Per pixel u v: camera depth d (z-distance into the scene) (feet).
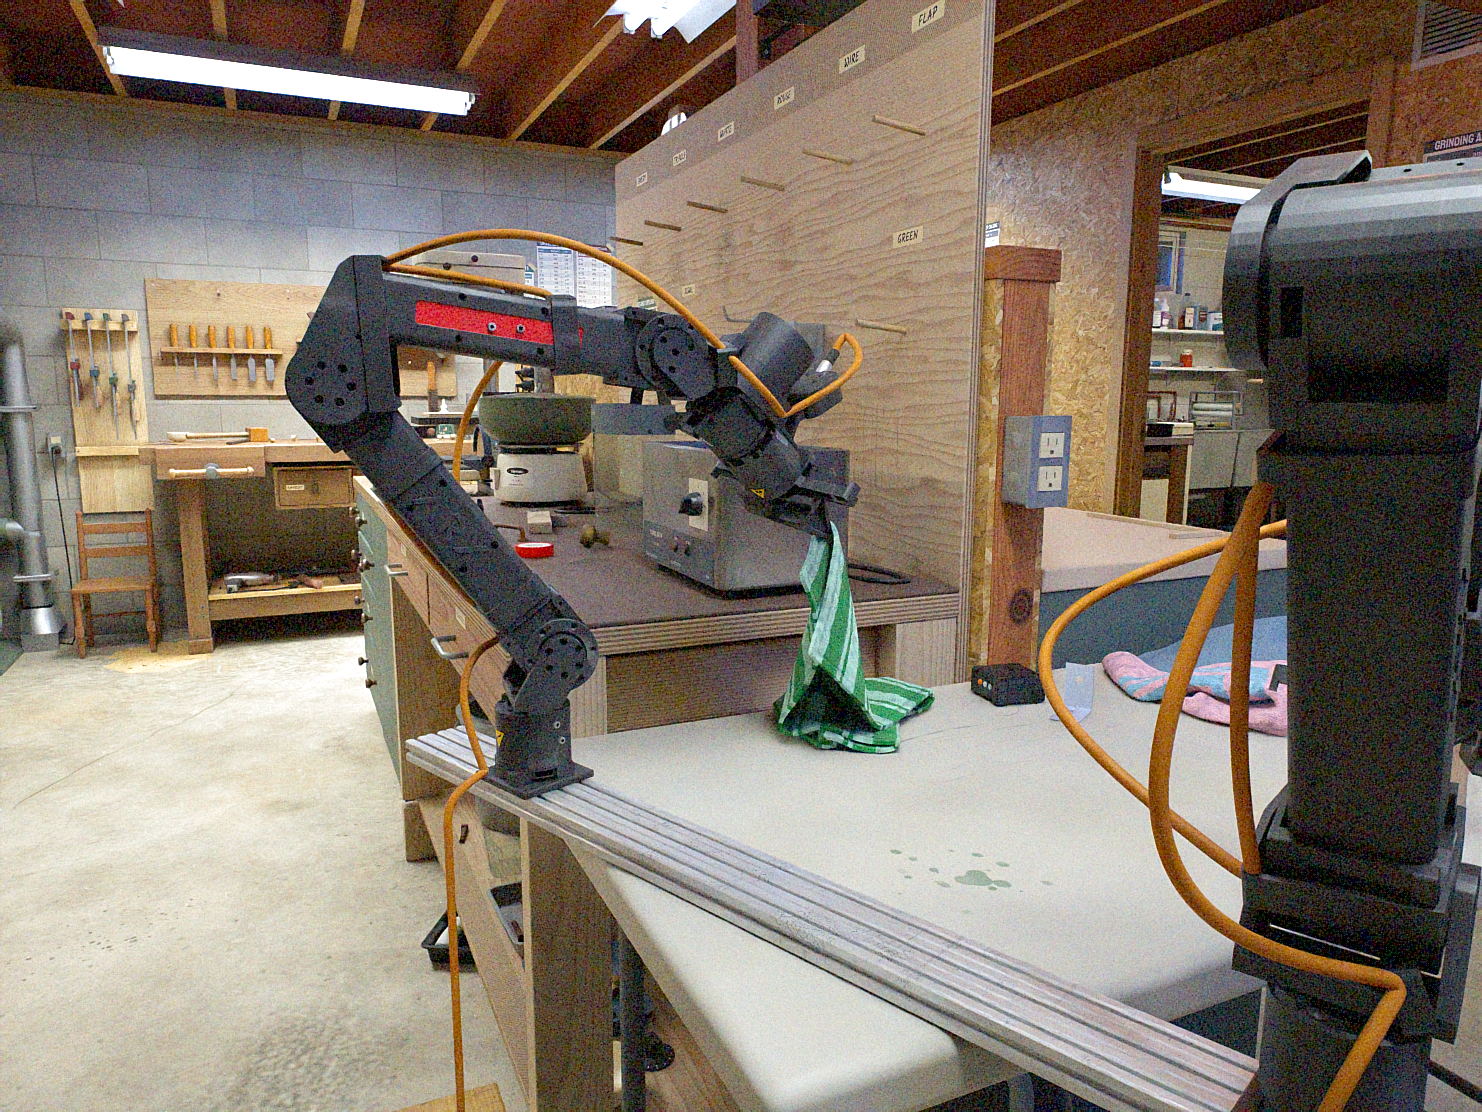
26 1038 5.520
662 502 4.252
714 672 3.824
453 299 2.394
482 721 6.809
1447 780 1.285
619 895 2.298
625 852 2.330
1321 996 1.357
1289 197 1.042
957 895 2.235
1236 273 1.046
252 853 7.744
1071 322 13.906
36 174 13.516
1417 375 1.059
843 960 1.916
